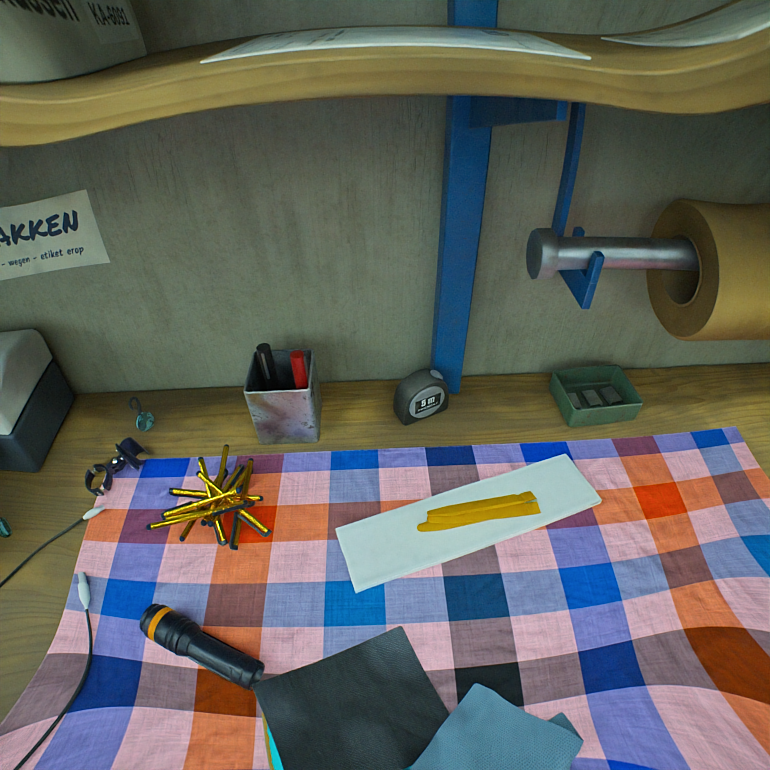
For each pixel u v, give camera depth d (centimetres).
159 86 19.8
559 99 20.9
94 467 59.0
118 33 31.2
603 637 42.7
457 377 66.1
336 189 52.1
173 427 65.7
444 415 65.5
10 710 39.8
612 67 20.1
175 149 48.3
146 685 40.4
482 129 44.0
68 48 26.3
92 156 47.6
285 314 63.3
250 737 37.3
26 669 41.6
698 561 47.2
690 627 42.0
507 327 65.8
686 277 48.5
